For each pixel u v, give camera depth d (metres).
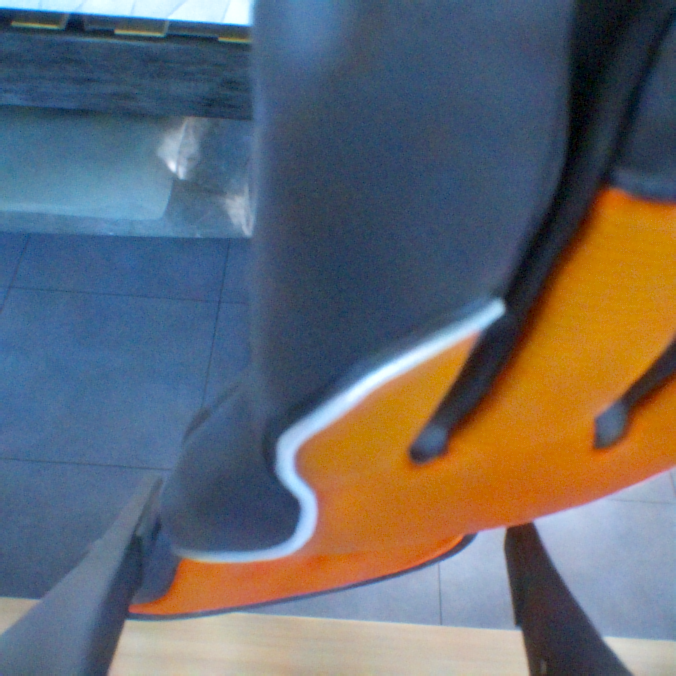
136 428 1.292
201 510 0.169
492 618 1.134
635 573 1.185
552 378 0.135
